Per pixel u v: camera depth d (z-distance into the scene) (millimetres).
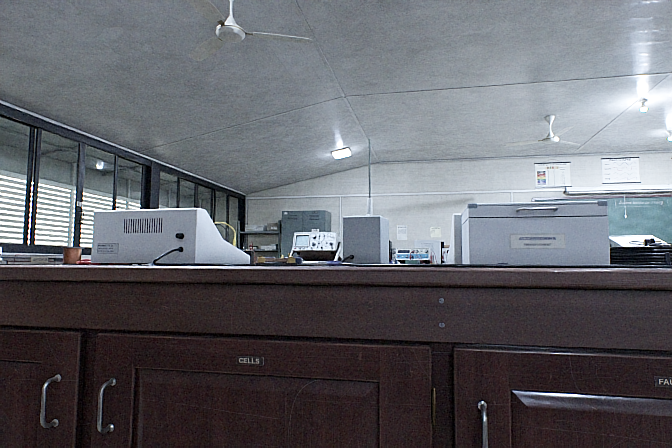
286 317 781
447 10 3779
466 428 693
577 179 8528
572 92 5541
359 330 753
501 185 8799
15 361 876
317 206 9520
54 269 862
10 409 860
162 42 3873
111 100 4694
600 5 3695
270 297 790
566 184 8559
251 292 798
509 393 687
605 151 8362
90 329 865
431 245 3811
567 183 8557
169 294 830
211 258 1287
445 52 4521
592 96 5668
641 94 5593
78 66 3987
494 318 712
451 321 725
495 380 691
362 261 1179
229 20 3291
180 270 808
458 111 6243
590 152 8441
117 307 849
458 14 3838
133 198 7966
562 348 695
